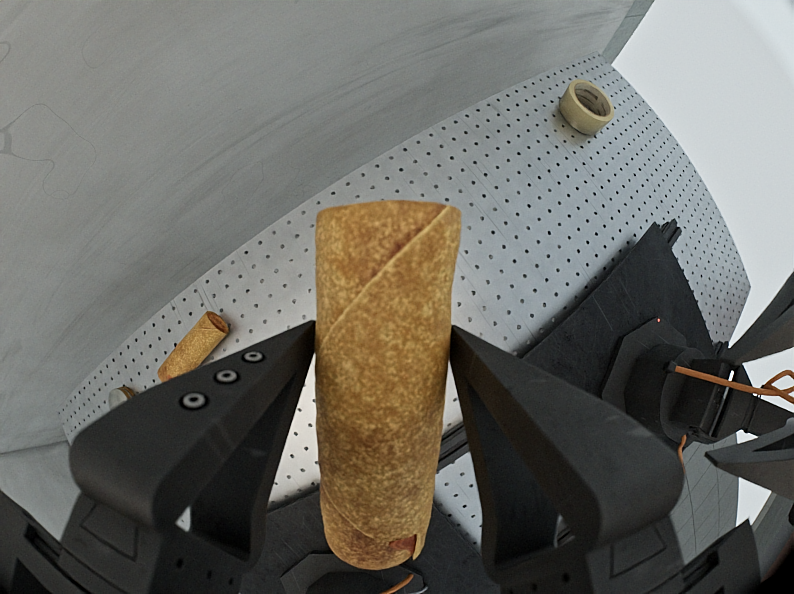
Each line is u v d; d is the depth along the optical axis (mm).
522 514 52
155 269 563
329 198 440
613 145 447
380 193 439
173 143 353
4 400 385
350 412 78
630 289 359
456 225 81
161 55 233
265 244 430
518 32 530
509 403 56
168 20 202
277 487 359
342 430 79
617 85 479
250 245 431
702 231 406
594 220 419
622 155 442
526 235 418
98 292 475
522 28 520
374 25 369
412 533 80
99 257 411
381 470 76
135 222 419
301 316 408
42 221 262
